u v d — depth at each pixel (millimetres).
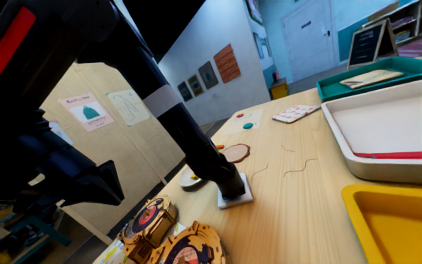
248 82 3071
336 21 3107
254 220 205
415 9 2398
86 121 1346
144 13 3616
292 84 4048
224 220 229
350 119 307
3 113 169
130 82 168
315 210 179
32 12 137
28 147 184
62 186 187
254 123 581
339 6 2969
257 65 2767
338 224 156
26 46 145
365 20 2874
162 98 176
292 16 3467
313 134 326
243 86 3193
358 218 123
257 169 306
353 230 146
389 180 166
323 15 3168
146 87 172
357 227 118
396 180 162
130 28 151
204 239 179
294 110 478
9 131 189
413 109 249
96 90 1450
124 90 1678
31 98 185
